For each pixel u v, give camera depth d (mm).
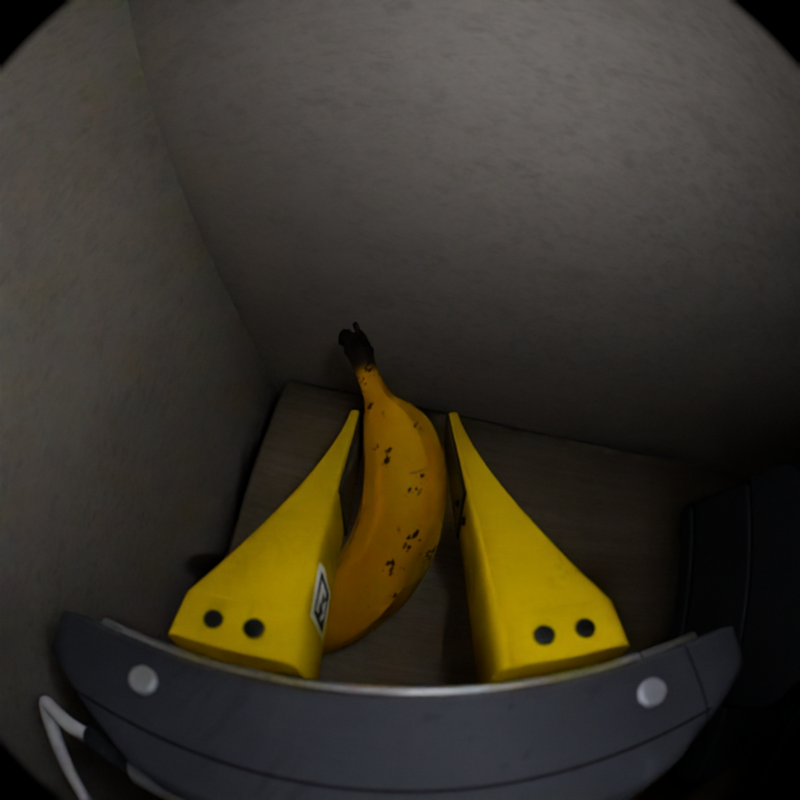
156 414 168
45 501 91
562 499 266
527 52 66
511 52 67
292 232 160
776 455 225
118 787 68
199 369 204
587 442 292
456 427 133
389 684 202
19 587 68
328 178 129
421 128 102
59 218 74
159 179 119
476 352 221
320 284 194
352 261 173
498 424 295
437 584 237
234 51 73
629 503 264
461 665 209
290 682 52
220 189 138
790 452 211
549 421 281
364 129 106
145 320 144
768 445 215
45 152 52
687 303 135
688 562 216
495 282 165
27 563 76
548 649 52
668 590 228
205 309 195
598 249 130
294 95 93
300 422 287
